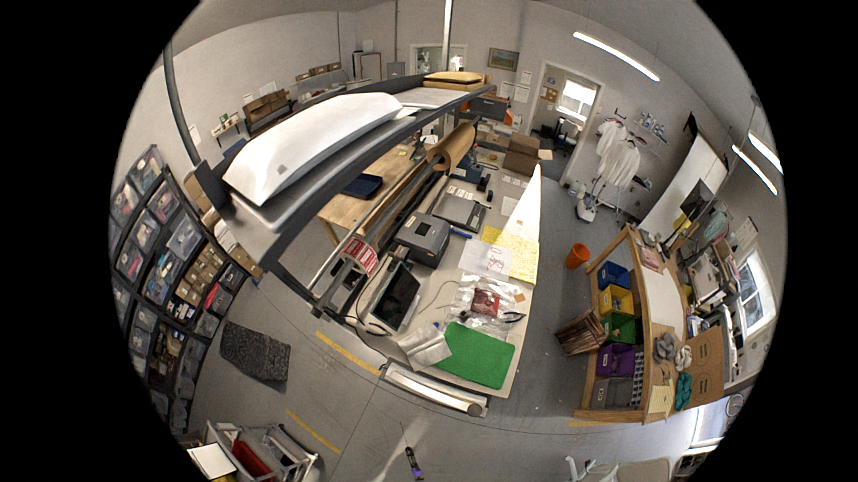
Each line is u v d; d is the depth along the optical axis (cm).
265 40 83.4
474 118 134.2
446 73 69.5
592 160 263.5
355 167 26.7
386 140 32.1
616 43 105.7
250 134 149.1
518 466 77.0
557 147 451.0
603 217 283.0
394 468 75.0
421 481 68.4
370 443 88.4
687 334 63.1
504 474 72.6
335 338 144.7
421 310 85.5
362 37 218.1
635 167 167.1
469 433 102.7
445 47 119.5
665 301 87.1
